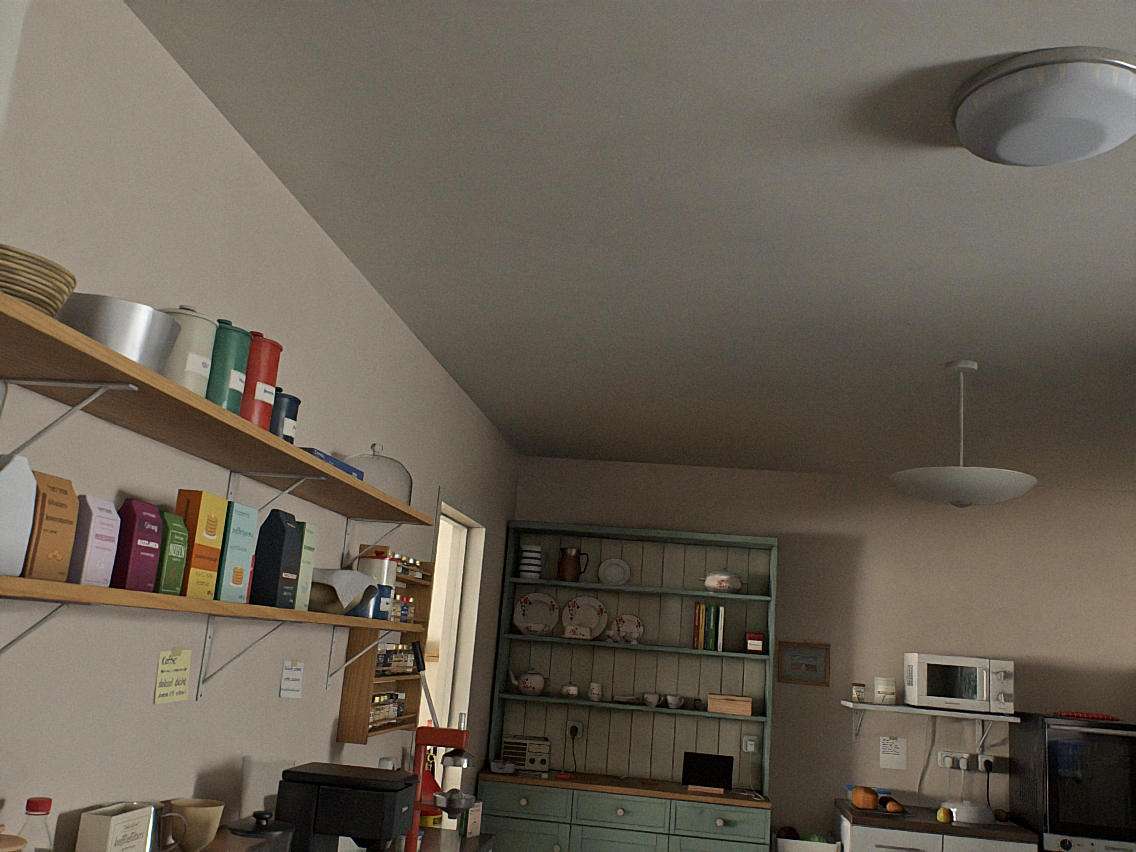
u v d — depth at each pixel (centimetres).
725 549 558.0
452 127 214.5
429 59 189.9
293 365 261.1
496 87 197.6
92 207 174.0
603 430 499.4
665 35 176.5
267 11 179.1
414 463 373.9
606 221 255.2
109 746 187.6
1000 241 247.8
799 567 553.2
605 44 180.6
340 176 242.3
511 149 222.0
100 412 173.6
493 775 505.4
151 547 163.6
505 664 550.4
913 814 487.6
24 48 155.1
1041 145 184.3
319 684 291.0
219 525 189.5
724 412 442.6
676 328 334.2
